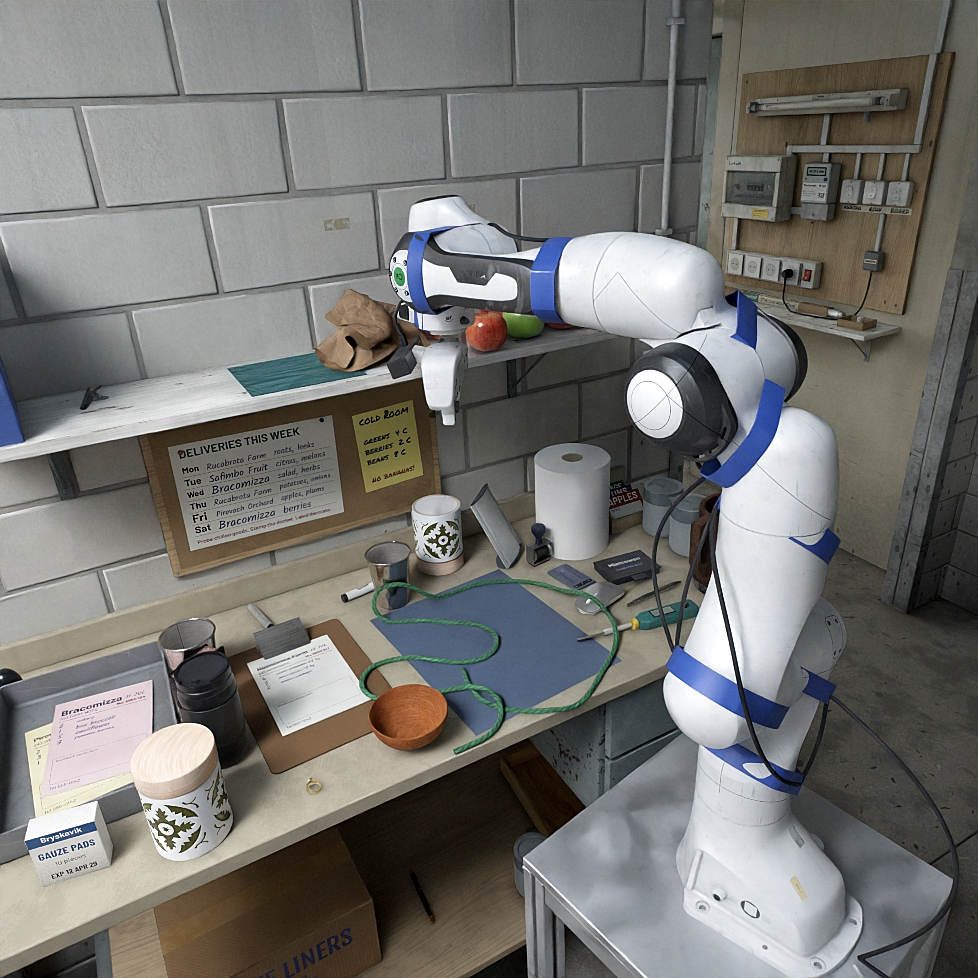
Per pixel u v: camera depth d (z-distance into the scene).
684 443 0.736
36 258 1.182
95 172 1.183
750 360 0.744
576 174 1.576
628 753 1.380
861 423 3.088
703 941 0.928
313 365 1.337
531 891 1.055
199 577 1.490
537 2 1.412
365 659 1.356
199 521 1.432
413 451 1.599
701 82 1.646
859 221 2.867
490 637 1.400
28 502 1.301
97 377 1.280
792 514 0.731
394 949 1.564
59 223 1.180
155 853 1.018
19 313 1.200
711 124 3.525
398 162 1.393
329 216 1.368
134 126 1.182
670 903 0.973
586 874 1.015
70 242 1.195
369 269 1.437
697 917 0.952
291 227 1.343
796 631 0.781
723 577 0.800
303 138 1.303
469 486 1.722
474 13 1.365
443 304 0.945
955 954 1.751
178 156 1.224
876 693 2.515
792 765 0.884
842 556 3.274
